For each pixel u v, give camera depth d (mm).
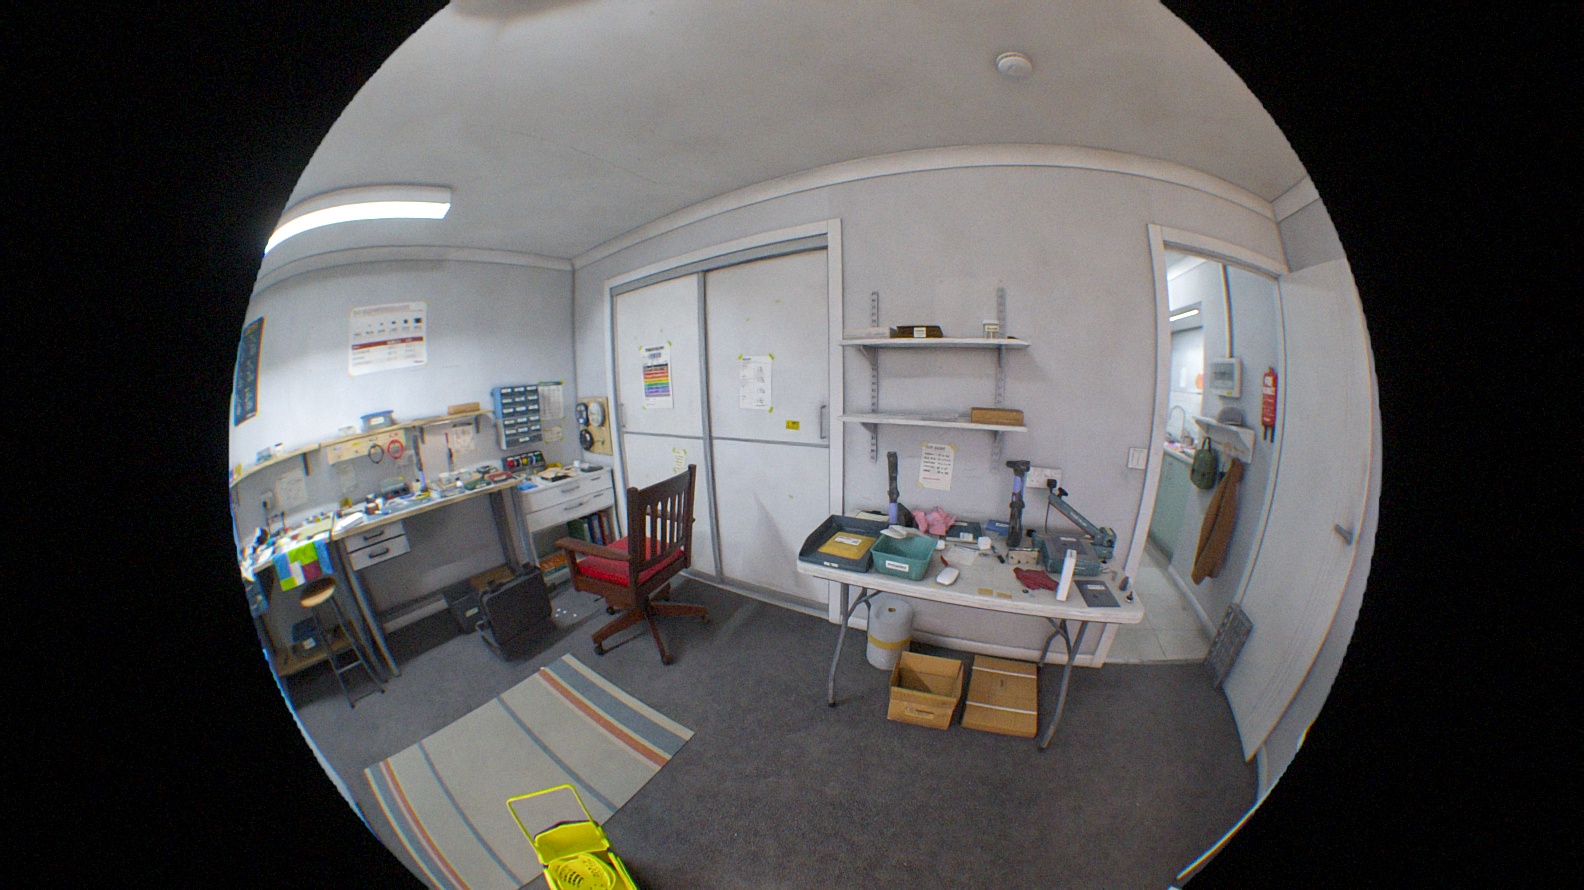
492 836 523
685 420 2307
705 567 2494
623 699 1408
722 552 2441
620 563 1735
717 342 2131
